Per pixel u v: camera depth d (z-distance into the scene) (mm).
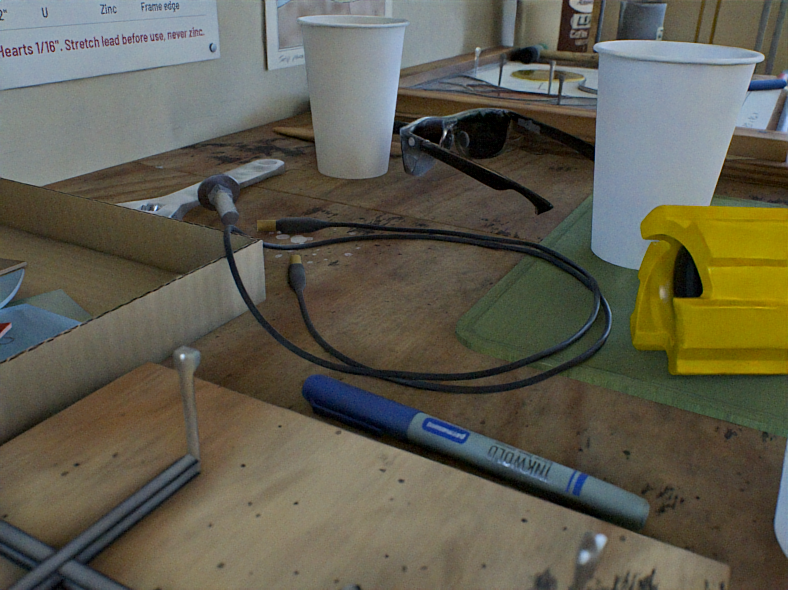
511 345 346
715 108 385
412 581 195
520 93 878
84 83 588
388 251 462
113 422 256
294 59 814
